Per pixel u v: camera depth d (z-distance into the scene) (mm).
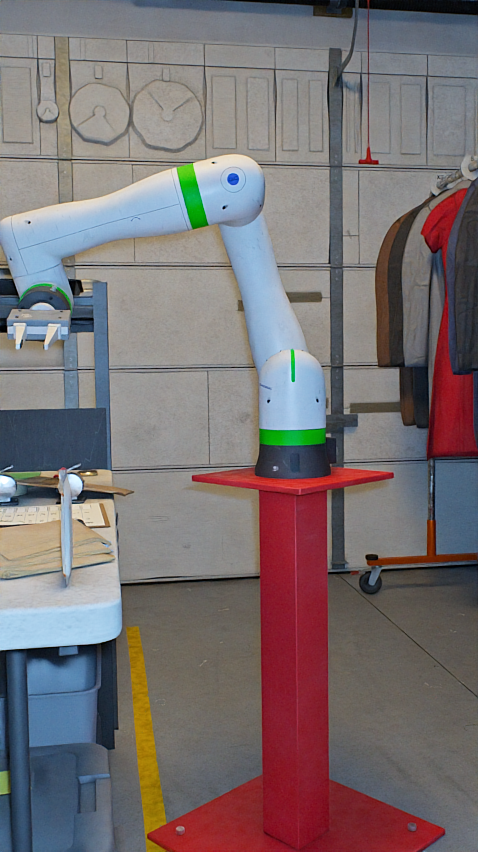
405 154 3879
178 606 3466
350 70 3804
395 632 3089
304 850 1683
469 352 2569
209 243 3755
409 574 3942
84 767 1384
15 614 870
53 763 1405
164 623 3237
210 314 3775
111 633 897
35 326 1493
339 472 1713
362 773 2024
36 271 1650
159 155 3696
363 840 1716
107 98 3621
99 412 2211
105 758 1417
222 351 3794
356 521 3958
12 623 870
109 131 3625
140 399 3752
